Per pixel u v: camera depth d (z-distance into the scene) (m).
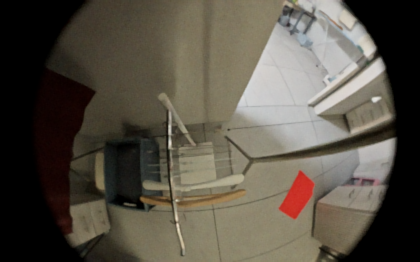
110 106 0.444
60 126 0.137
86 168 0.661
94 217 0.397
